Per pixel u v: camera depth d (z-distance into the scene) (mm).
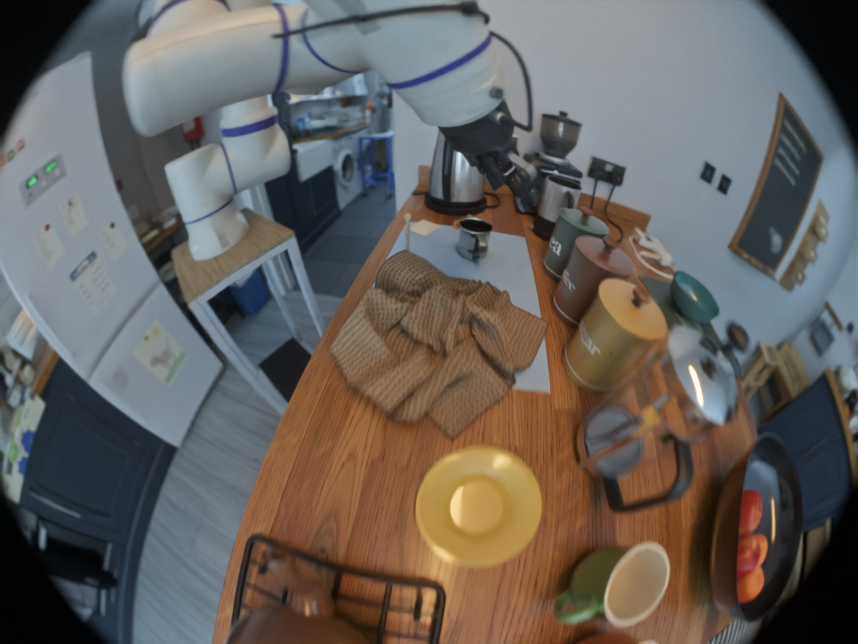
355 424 288
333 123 2046
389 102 2649
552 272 483
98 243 414
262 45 102
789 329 670
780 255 470
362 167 2776
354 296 440
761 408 938
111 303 522
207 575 485
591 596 102
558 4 308
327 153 2074
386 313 347
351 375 316
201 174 414
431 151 766
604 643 61
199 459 898
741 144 332
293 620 79
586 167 683
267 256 583
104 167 333
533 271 507
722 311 865
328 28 102
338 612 133
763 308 716
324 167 2103
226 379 1257
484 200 717
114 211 454
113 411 536
